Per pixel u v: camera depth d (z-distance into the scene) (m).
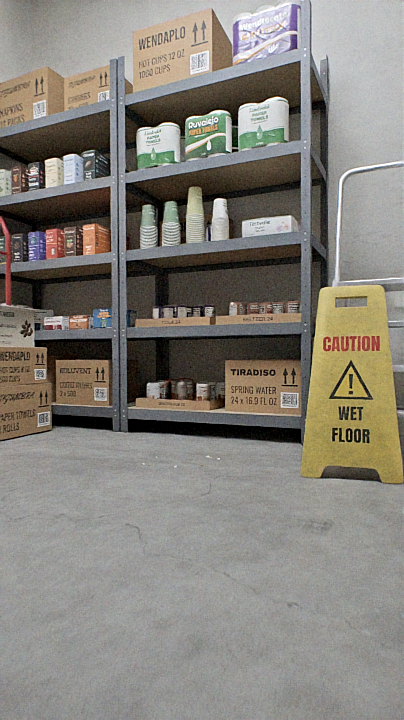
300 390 2.114
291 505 1.234
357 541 0.995
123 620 0.704
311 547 0.966
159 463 1.719
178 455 1.854
